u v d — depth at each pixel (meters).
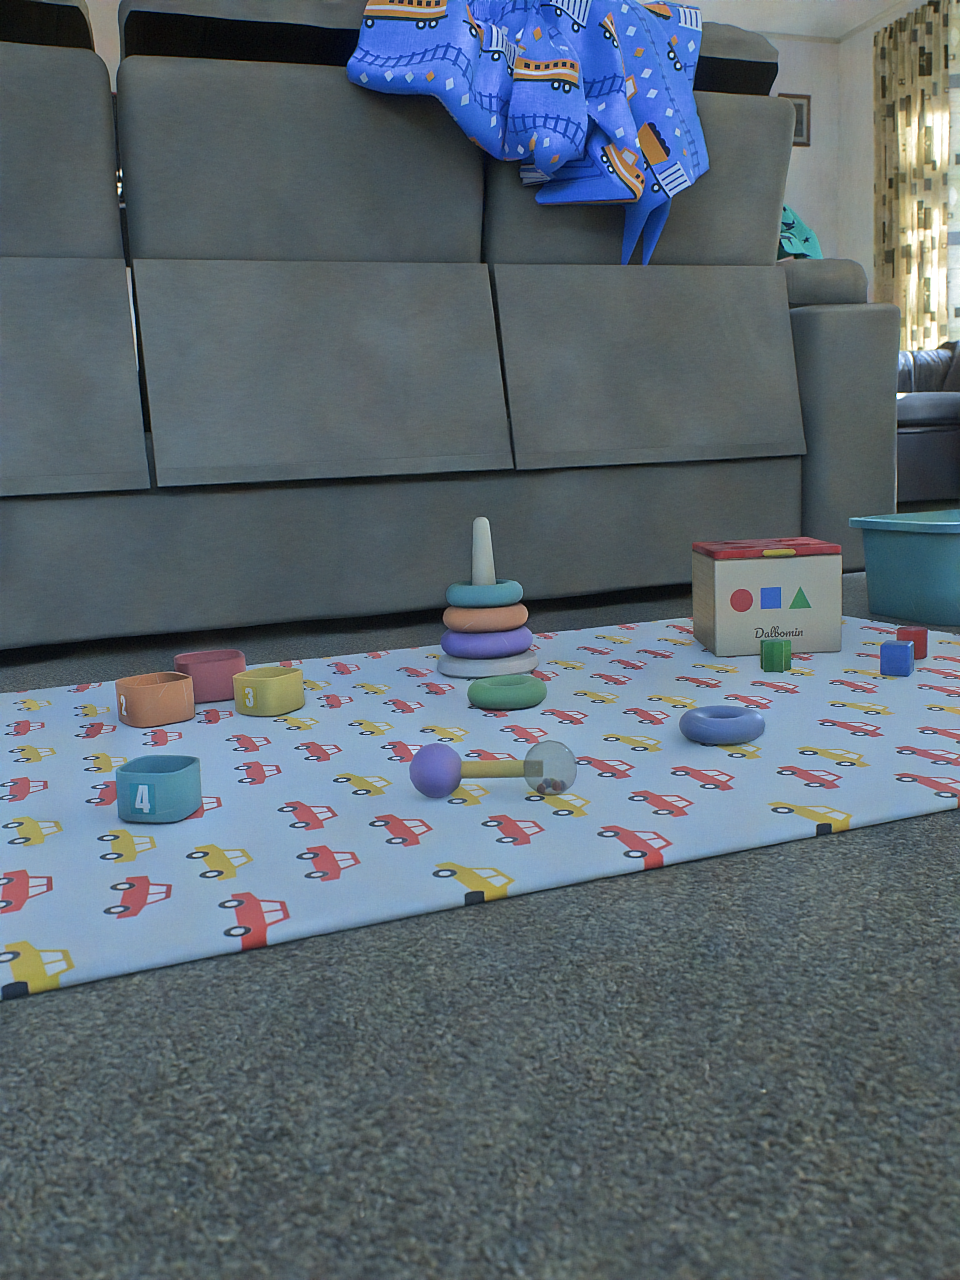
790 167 6.099
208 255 1.695
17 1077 0.518
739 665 1.378
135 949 0.629
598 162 1.741
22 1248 0.403
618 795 0.878
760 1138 0.444
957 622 1.608
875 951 0.601
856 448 2.028
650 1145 0.443
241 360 1.688
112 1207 0.423
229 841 0.815
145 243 1.662
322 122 1.675
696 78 2.029
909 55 5.367
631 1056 0.508
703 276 1.959
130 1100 0.493
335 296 1.744
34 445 1.592
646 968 0.594
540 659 1.484
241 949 0.636
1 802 0.930
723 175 1.924
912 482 4.201
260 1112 0.479
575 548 1.900
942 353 4.853
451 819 0.840
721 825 0.786
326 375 1.727
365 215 1.748
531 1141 0.449
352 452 1.728
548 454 1.843
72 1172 0.445
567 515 1.888
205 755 1.066
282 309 1.716
